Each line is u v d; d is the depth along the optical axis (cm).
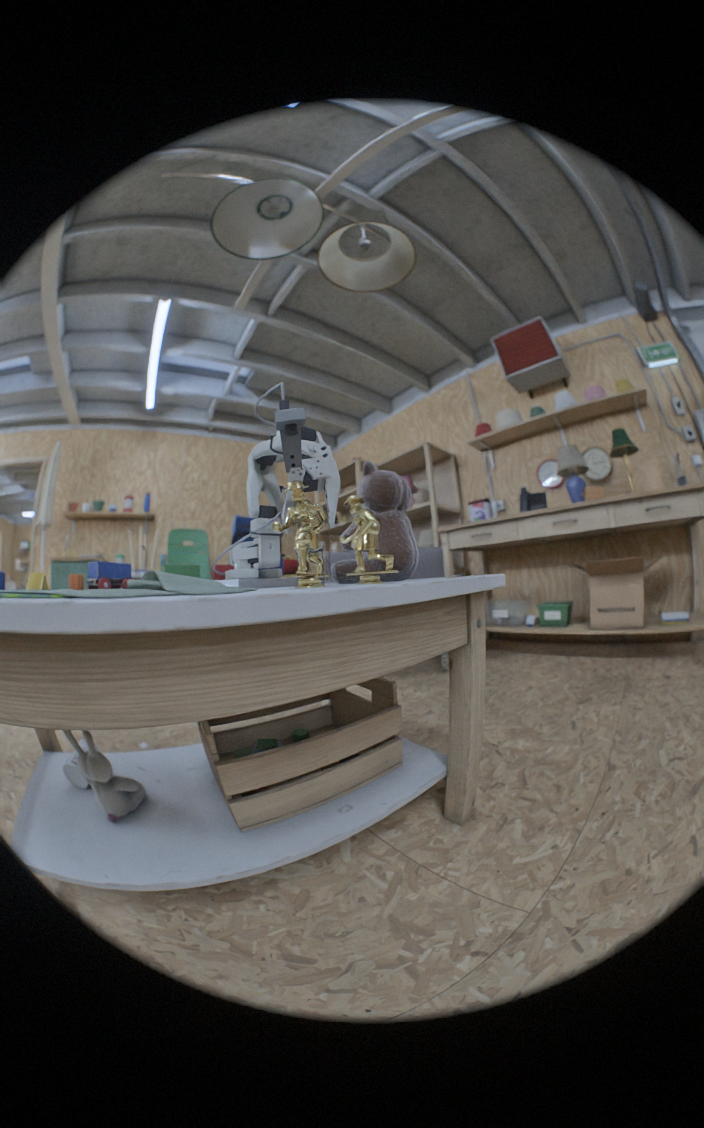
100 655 15.3
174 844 21.2
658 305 72.2
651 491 90.1
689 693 55.3
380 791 42.8
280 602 22.7
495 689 120.2
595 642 157.4
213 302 123.8
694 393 80.1
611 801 33.0
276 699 25.1
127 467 240.5
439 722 96.9
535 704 96.4
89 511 203.3
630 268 56.5
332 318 180.0
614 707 73.7
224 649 22.6
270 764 34.7
